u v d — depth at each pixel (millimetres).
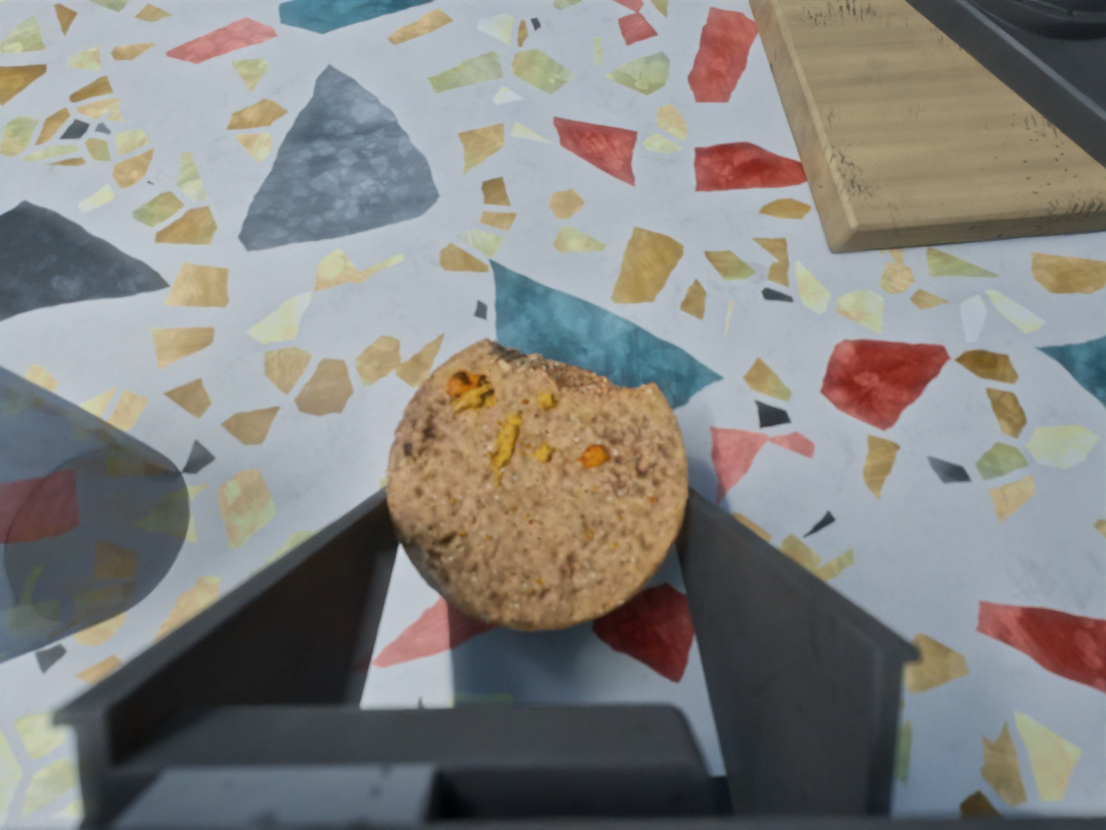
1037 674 123
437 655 125
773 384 148
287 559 66
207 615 50
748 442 143
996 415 145
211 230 166
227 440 143
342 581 79
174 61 192
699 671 124
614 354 152
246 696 53
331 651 75
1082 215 154
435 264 162
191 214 169
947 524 135
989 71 169
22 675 124
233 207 169
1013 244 164
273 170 175
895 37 174
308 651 67
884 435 143
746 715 74
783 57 178
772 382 149
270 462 141
